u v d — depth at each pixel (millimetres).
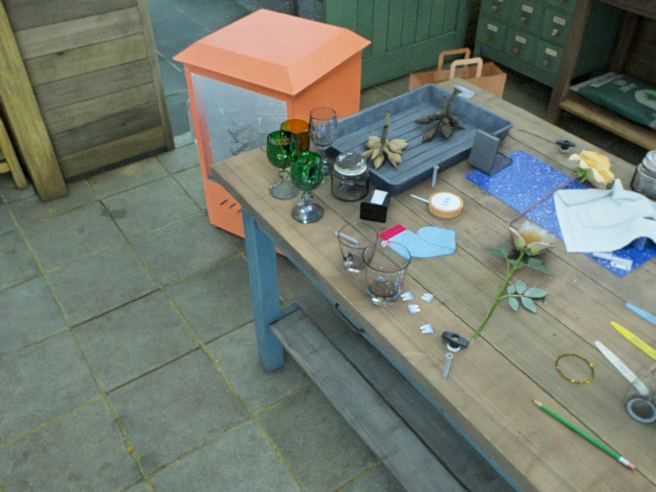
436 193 1438
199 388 2001
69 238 2585
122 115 2861
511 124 1627
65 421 1907
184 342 2149
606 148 3134
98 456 1816
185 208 2745
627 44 3238
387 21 3444
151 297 2318
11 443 1849
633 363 1081
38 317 2242
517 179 1515
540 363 1081
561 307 1185
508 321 1157
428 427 1617
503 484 1496
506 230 1365
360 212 1385
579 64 3277
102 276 2406
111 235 2600
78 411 1934
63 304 2291
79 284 2373
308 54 2017
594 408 1010
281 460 1805
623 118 3031
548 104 3496
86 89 2695
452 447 1573
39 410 1938
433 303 1193
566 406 1013
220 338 2164
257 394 1983
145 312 2259
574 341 1119
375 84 3643
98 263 2465
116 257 2492
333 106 2208
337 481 1756
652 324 1151
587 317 1165
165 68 3852
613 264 1276
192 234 2605
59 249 2530
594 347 1110
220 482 1753
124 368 2063
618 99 3011
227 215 2512
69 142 2782
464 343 1083
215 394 1983
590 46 3244
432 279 1244
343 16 3244
